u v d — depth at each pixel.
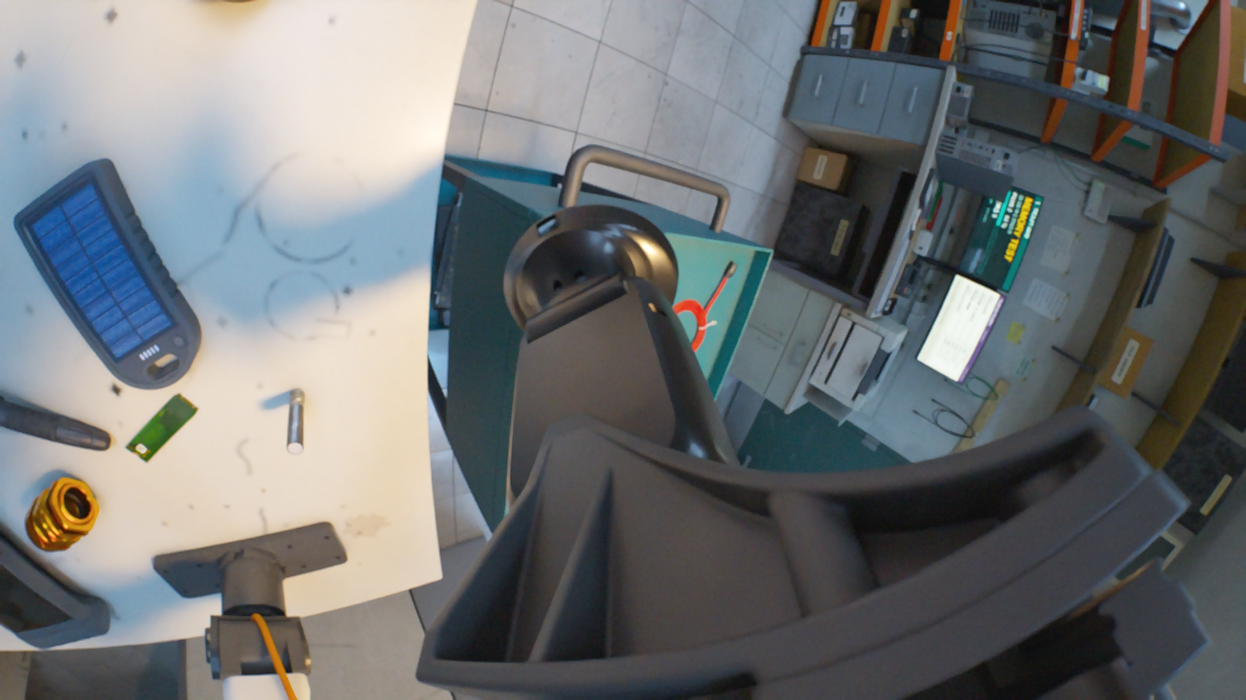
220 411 0.185
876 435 1.961
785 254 2.132
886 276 1.343
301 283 0.202
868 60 1.294
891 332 1.467
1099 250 1.019
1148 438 0.783
